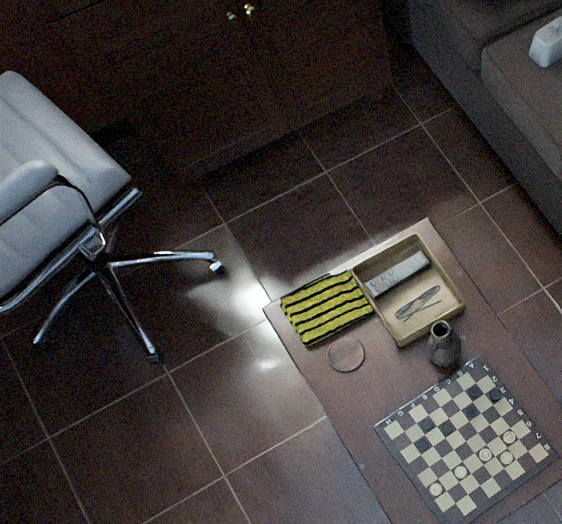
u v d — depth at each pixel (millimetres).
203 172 1612
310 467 1495
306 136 1763
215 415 1525
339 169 1735
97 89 1582
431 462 1068
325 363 1127
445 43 1561
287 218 1687
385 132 1774
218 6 1253
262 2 1305
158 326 1587
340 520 1461
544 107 1297
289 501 1471
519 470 1069
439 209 1708
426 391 1105
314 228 1680
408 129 1781
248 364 1565
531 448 1080
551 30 1277
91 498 1460
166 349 1570
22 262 1137
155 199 1692
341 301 1144
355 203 1705
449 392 1105
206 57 1337
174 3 1203
